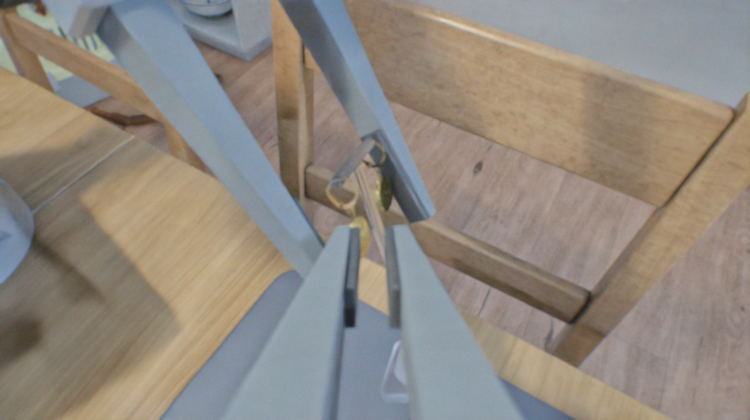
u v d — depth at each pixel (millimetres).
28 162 440
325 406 50
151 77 102
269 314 355
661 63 1404
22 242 377
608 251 1319
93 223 402
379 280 381
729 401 1080
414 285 78
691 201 349
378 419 313
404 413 316
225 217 412
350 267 88
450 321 66
